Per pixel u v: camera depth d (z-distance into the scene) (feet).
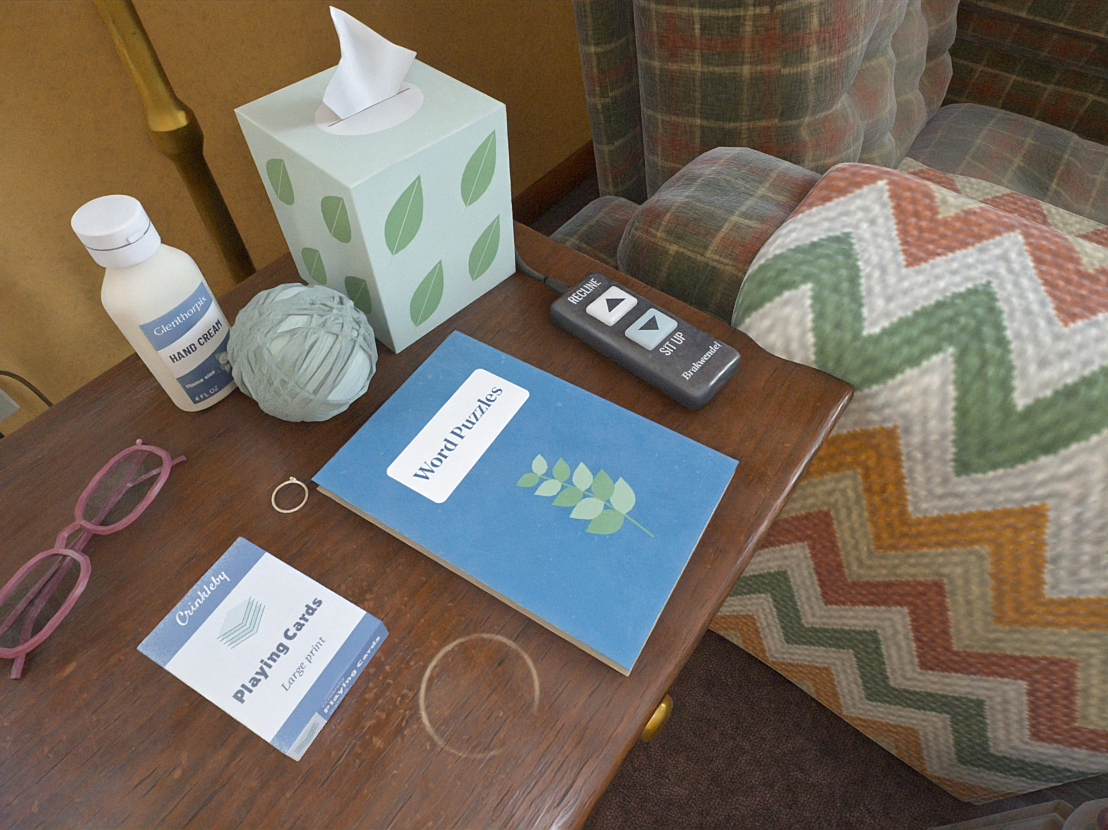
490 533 1.154
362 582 1.139
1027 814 1.856
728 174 1.755
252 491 1.247
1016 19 2.746
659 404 1.369
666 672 1.050
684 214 1.668
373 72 1.244
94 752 0.982
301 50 2.813
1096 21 2.615
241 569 1.090
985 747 2.024
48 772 0.966
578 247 2.071
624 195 2.376
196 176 1.895
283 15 2.678
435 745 0.987
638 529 1.158
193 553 1.172
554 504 1.188
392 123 1.237
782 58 1.797
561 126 4.630
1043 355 1.304
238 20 2.547
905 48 2.403
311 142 1.199
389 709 1.017
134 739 0.992
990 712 1.894
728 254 1.604
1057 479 1.299
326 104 1.182
